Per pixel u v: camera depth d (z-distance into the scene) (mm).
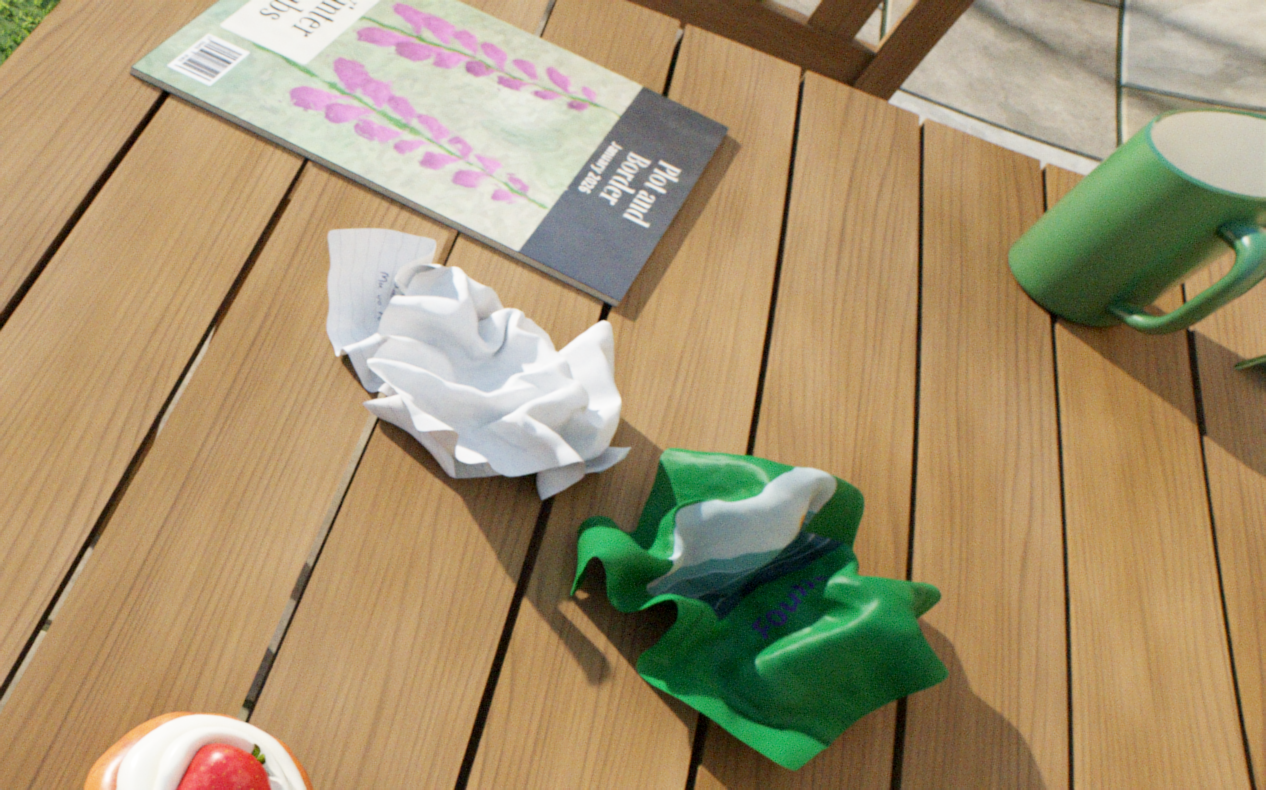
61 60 662
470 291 554
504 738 483
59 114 638
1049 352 676
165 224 607
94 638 477
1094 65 2375
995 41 2373
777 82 777
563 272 629
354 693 483
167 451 532
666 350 618
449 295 544
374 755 470
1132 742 536
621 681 507
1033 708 536
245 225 616
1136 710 546
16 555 491
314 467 541
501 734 484
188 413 545
